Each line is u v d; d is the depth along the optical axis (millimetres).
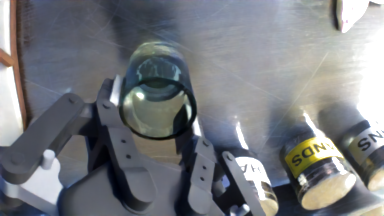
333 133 293
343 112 273
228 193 146
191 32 191
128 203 89
